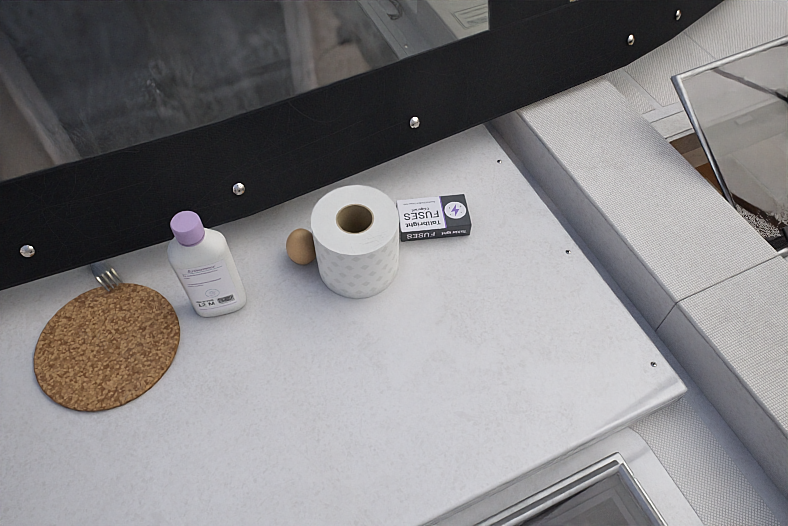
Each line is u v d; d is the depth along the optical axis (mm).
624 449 722
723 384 720
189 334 764
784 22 1209
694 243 791
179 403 714
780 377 690
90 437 692
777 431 667
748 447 719
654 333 806
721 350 708
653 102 1048
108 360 735
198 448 686
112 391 714
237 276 741
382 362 743
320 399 717
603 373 735
